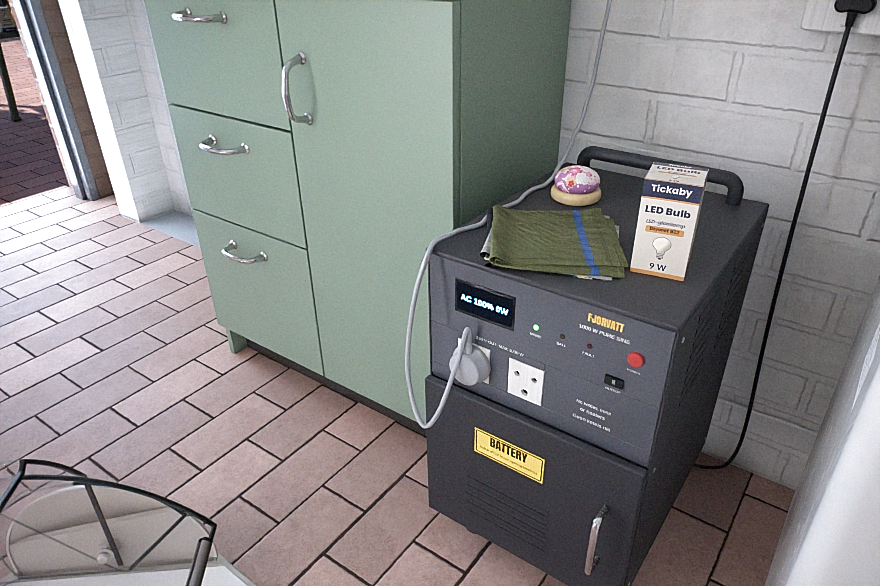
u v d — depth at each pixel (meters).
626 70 1.063
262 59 1.063
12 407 1.438
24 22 2.166
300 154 1.109
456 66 0.861
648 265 0.753
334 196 1.104
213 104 1.192
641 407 0.737
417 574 1.066
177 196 2.347
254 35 1.050
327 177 1.093
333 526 1.151
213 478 1.252
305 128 1.073
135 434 1.360
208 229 1.390
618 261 0.764
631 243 0.830
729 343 1.039
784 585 0.570
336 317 1.252
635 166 0.996
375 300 1.159
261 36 1.041
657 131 1.077
